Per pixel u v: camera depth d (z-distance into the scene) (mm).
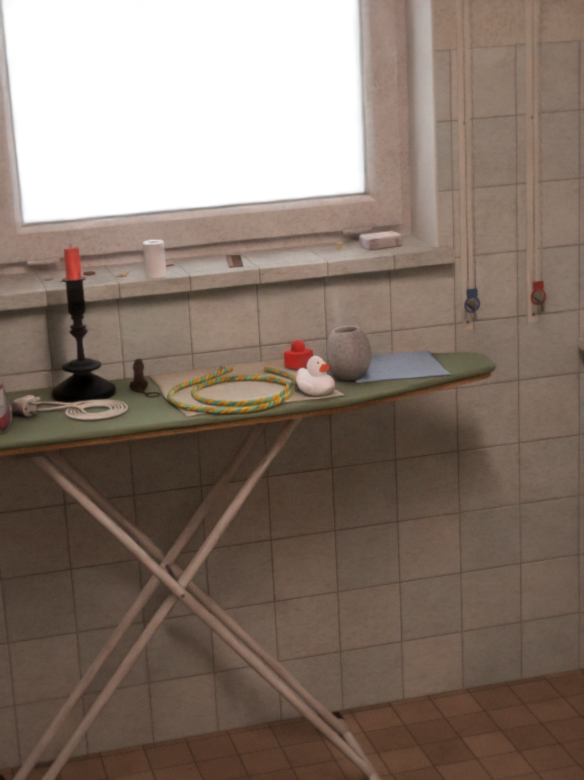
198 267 3443
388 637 3756
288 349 3504
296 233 3597
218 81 3486
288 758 3568
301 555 3642
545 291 3631
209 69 3474
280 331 3488
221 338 3457
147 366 3429
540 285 3583
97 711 3262
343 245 3556
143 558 3171
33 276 3437
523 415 3698
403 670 3790
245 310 3455
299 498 3604
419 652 3789
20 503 3434
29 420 3096
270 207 3573
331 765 3529
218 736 3682
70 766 3583
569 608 3867
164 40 3433
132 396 3223
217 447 3520
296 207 3583
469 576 3771
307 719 3369
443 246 3533
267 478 3570
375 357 3413
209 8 3443
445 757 3539
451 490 3700
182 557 3566
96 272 3445
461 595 3779
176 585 3207
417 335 3576
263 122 3536
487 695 3812
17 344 3343
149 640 3256
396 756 3553
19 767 3591
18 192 3435
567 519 3801
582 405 3732
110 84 3427
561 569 3833
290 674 3554
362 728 3685
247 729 3707
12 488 3421
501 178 3532
